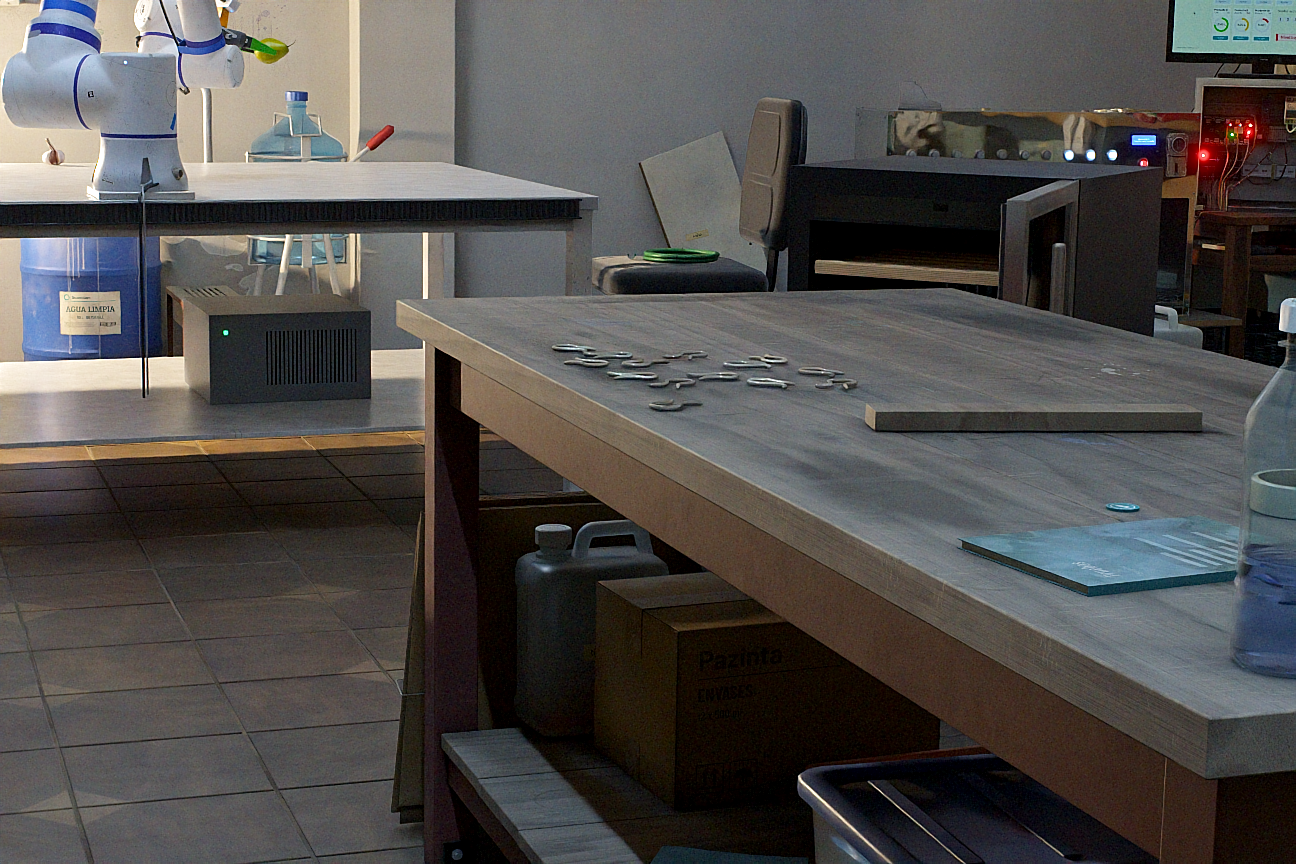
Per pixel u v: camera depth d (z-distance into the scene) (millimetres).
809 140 7473
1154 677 1267
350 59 6924
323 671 3979
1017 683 1495
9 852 3087
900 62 7531
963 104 7631
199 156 6843
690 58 7293
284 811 3268
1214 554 1542
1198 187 7124
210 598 4472
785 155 6228
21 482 5559
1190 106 7913
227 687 3875
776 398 2212
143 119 4733
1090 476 1847
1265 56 6947
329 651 4107
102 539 4964
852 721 2778
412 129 6907
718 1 7291
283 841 3148
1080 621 1385
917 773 2220
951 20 7565
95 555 4813
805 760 2761
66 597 4458
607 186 7275
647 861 2537
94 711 3725
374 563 4787
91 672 3947
